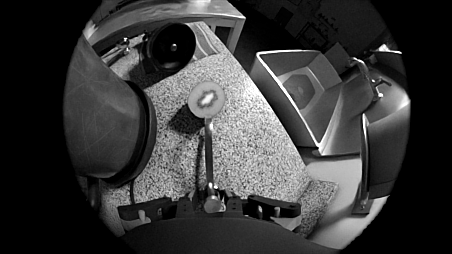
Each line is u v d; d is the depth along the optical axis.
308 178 0.179
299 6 1.929
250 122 0.187
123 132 0.070
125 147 0.072
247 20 2.417
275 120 0.206
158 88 0.156
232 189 0.135
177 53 0.178
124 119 0.072
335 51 0.897
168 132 0.138
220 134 0.163
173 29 0.138
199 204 0.112
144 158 0.098
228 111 0.182
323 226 0.066
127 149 0.075
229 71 0.217
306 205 0.125
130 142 0.080
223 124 0.170
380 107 0.131
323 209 0.092
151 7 0.213
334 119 0.339
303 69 0.814
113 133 0.056
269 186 0.152
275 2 2.518
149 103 0.124
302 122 0.267
